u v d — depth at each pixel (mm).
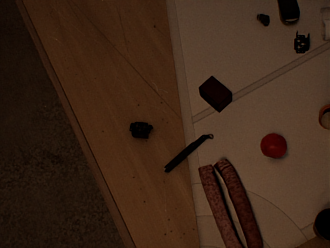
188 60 1142
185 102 1096
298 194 954
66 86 1185
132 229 995
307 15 1126
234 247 902
